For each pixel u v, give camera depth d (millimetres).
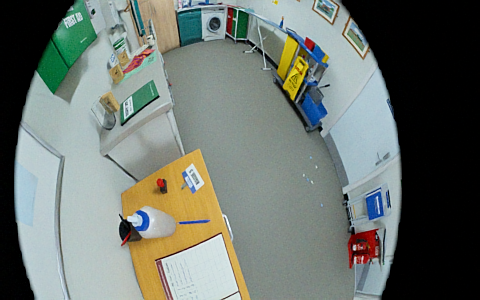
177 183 501
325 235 1071
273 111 1556
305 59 1134
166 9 1234
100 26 210
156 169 779
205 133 1450
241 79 1744
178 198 486
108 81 496
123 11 617
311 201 1205
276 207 1212
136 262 419
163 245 441
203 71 1813
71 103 191
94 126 363
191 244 442
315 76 1116
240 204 1234
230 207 1230
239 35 2029
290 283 980
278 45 1519
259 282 1023
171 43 1997
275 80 1696
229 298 377
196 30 1888
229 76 1763
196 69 1840
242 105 1570
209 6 1398
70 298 82
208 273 403
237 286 393
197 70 1828
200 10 1464
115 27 382
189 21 1637
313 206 1187
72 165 215
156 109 426
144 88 455
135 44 1306
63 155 170
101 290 207
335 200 1179
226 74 1780
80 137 263
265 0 980
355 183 869
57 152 135
